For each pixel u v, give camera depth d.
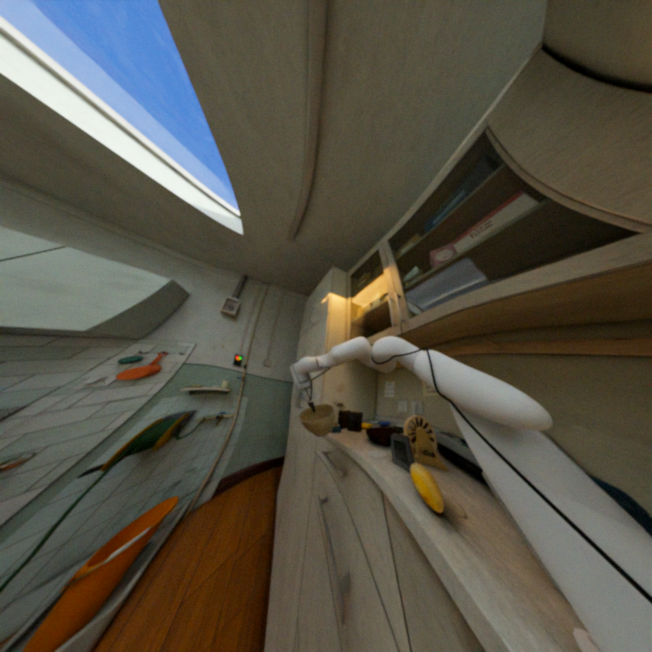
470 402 0.265
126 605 1.067
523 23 0.831
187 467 1.339
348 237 1.511
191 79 0.927
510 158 0.530
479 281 0.660
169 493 1.299
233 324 1.918
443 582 0.290
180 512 1.253
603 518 0.252
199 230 1.504
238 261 1.865
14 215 1.554
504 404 0.246
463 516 0.356
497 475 0.284
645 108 0.410
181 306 1.651
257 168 1.042
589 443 0.493
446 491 0.394
